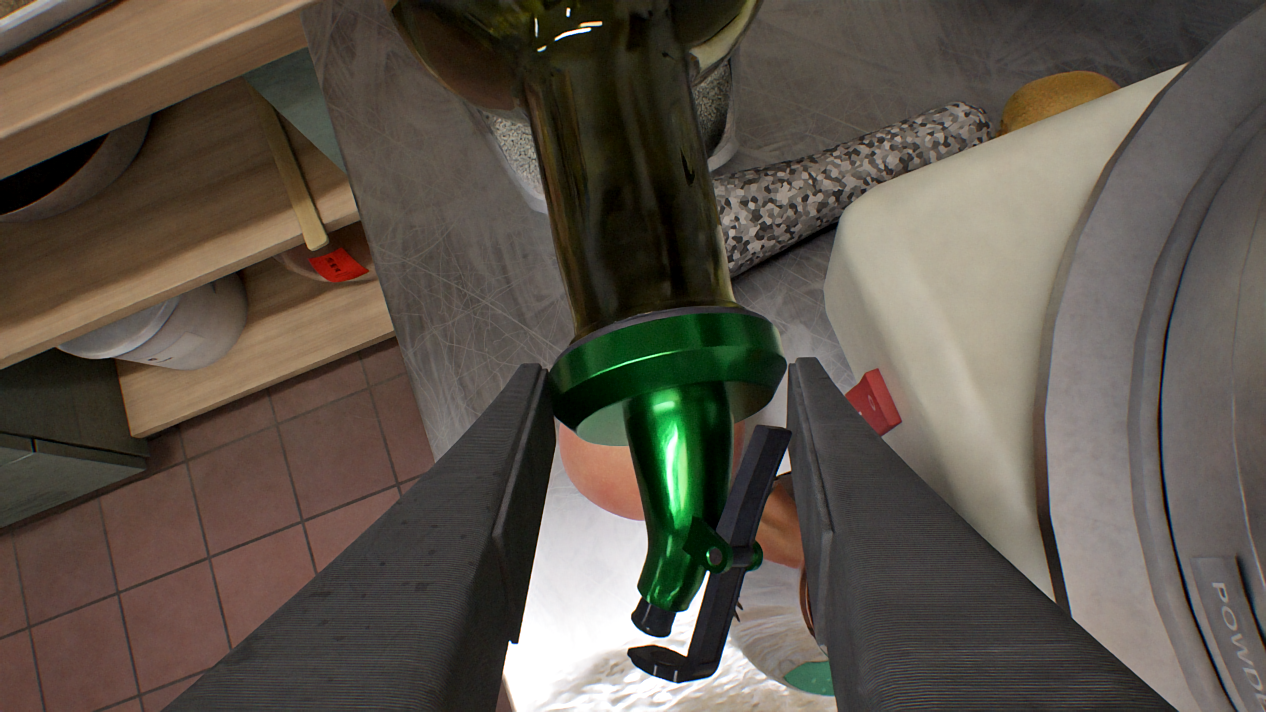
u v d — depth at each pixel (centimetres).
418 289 48.6
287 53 57.3
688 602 14.6
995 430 29.8
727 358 13.8
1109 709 8.6
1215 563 21.9
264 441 139.3
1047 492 26.1
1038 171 31.4
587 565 44.1
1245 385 20.4
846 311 36.7
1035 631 9.5
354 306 128.3
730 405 14.9
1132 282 27.0
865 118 47.0
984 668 9.1
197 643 133.9
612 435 15.6
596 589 43.8
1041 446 26.5
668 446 14.3
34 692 135.9
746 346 13.9
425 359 47.6
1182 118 27.8
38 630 138.0
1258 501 19.8
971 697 8.8
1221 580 21.8
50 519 141.8
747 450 13.8
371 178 50.4
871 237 32.1
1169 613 24.3
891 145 42.7
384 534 11.7
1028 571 29.0
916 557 10.7
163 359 120.4
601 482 38.1
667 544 14.3
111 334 110.4
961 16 47.5
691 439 14.3
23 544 141.5
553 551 44.5
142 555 138.2
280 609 10.6
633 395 13.8
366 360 139.8
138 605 136.5
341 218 93.2
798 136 47.3
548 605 43.9
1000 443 29.7
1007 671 9.1
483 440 13.6
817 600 12.1
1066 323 27.0
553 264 47.7
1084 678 8.9
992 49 46.8
